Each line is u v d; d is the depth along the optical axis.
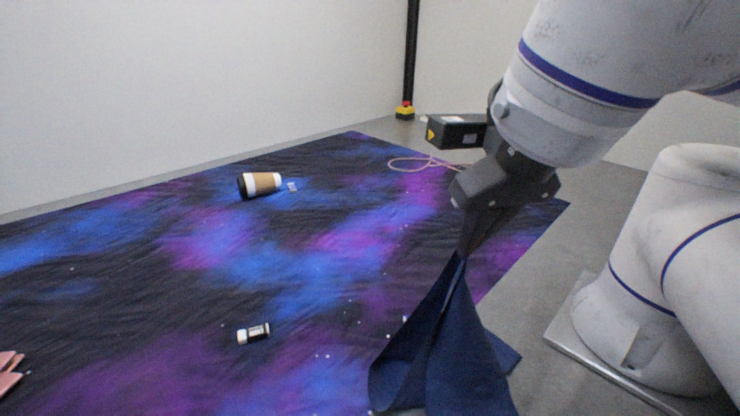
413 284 0.610
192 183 0.946
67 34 0.750
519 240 0.740
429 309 0.432
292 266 0.644
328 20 1.221
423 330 0.449
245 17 1.011
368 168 1.070
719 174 0.335
